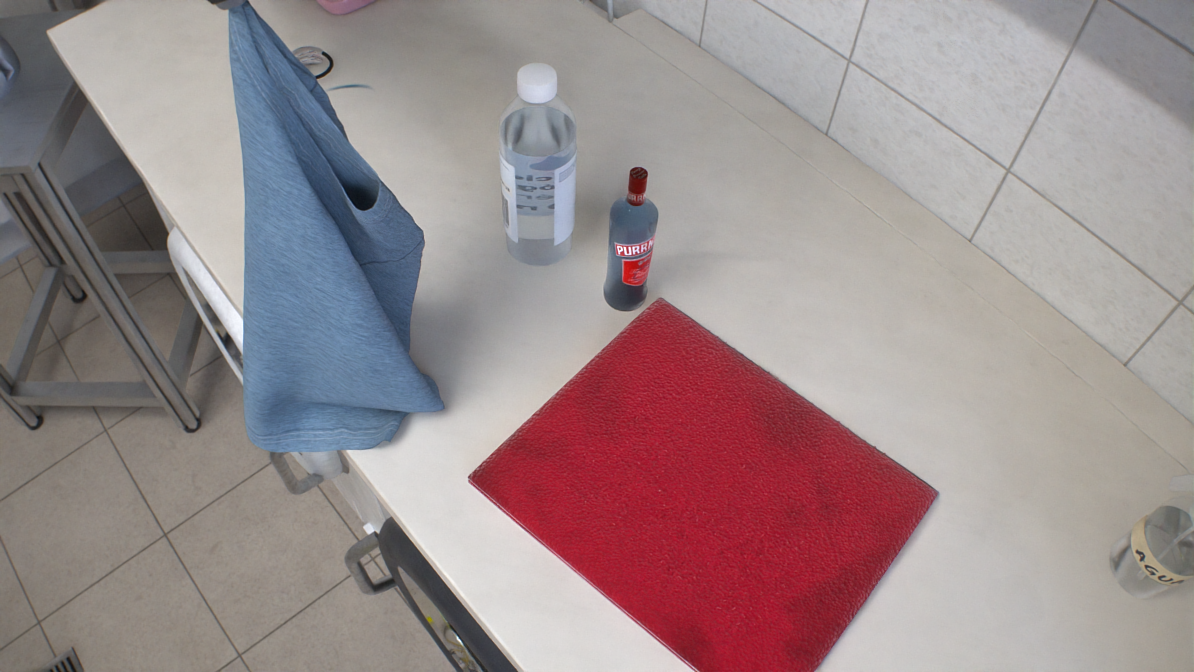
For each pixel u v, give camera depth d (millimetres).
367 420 715
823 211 869
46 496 1614
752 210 865
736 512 675
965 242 855
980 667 619
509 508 668
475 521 673
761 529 667
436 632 1184
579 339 770
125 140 898
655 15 1043
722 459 700
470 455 704
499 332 771
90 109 1795
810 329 786
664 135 921
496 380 744
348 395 674
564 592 644
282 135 497
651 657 619
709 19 975
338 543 1597
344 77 960
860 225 861
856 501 681
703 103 953
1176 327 712
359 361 635
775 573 647
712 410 724
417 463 698
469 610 652
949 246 851
